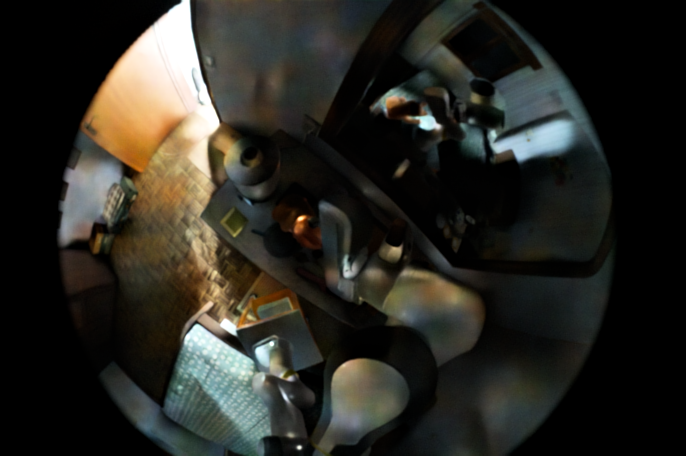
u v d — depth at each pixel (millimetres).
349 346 124
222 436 556
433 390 84
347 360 111
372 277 216
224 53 306
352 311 698
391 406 78
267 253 616
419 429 725
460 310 149
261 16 149
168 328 1019
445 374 1051
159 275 1047
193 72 687
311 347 827
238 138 864
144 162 913
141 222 979
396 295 194
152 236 1036
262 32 212
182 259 1156
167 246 1102
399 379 87
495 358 762
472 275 703
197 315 917
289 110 530
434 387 85
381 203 749
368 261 227
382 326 134
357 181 716
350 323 704
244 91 518
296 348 801
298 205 371
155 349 888
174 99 775
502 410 324
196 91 1031
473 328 134
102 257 606
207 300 1216
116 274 770
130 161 697
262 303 1177
